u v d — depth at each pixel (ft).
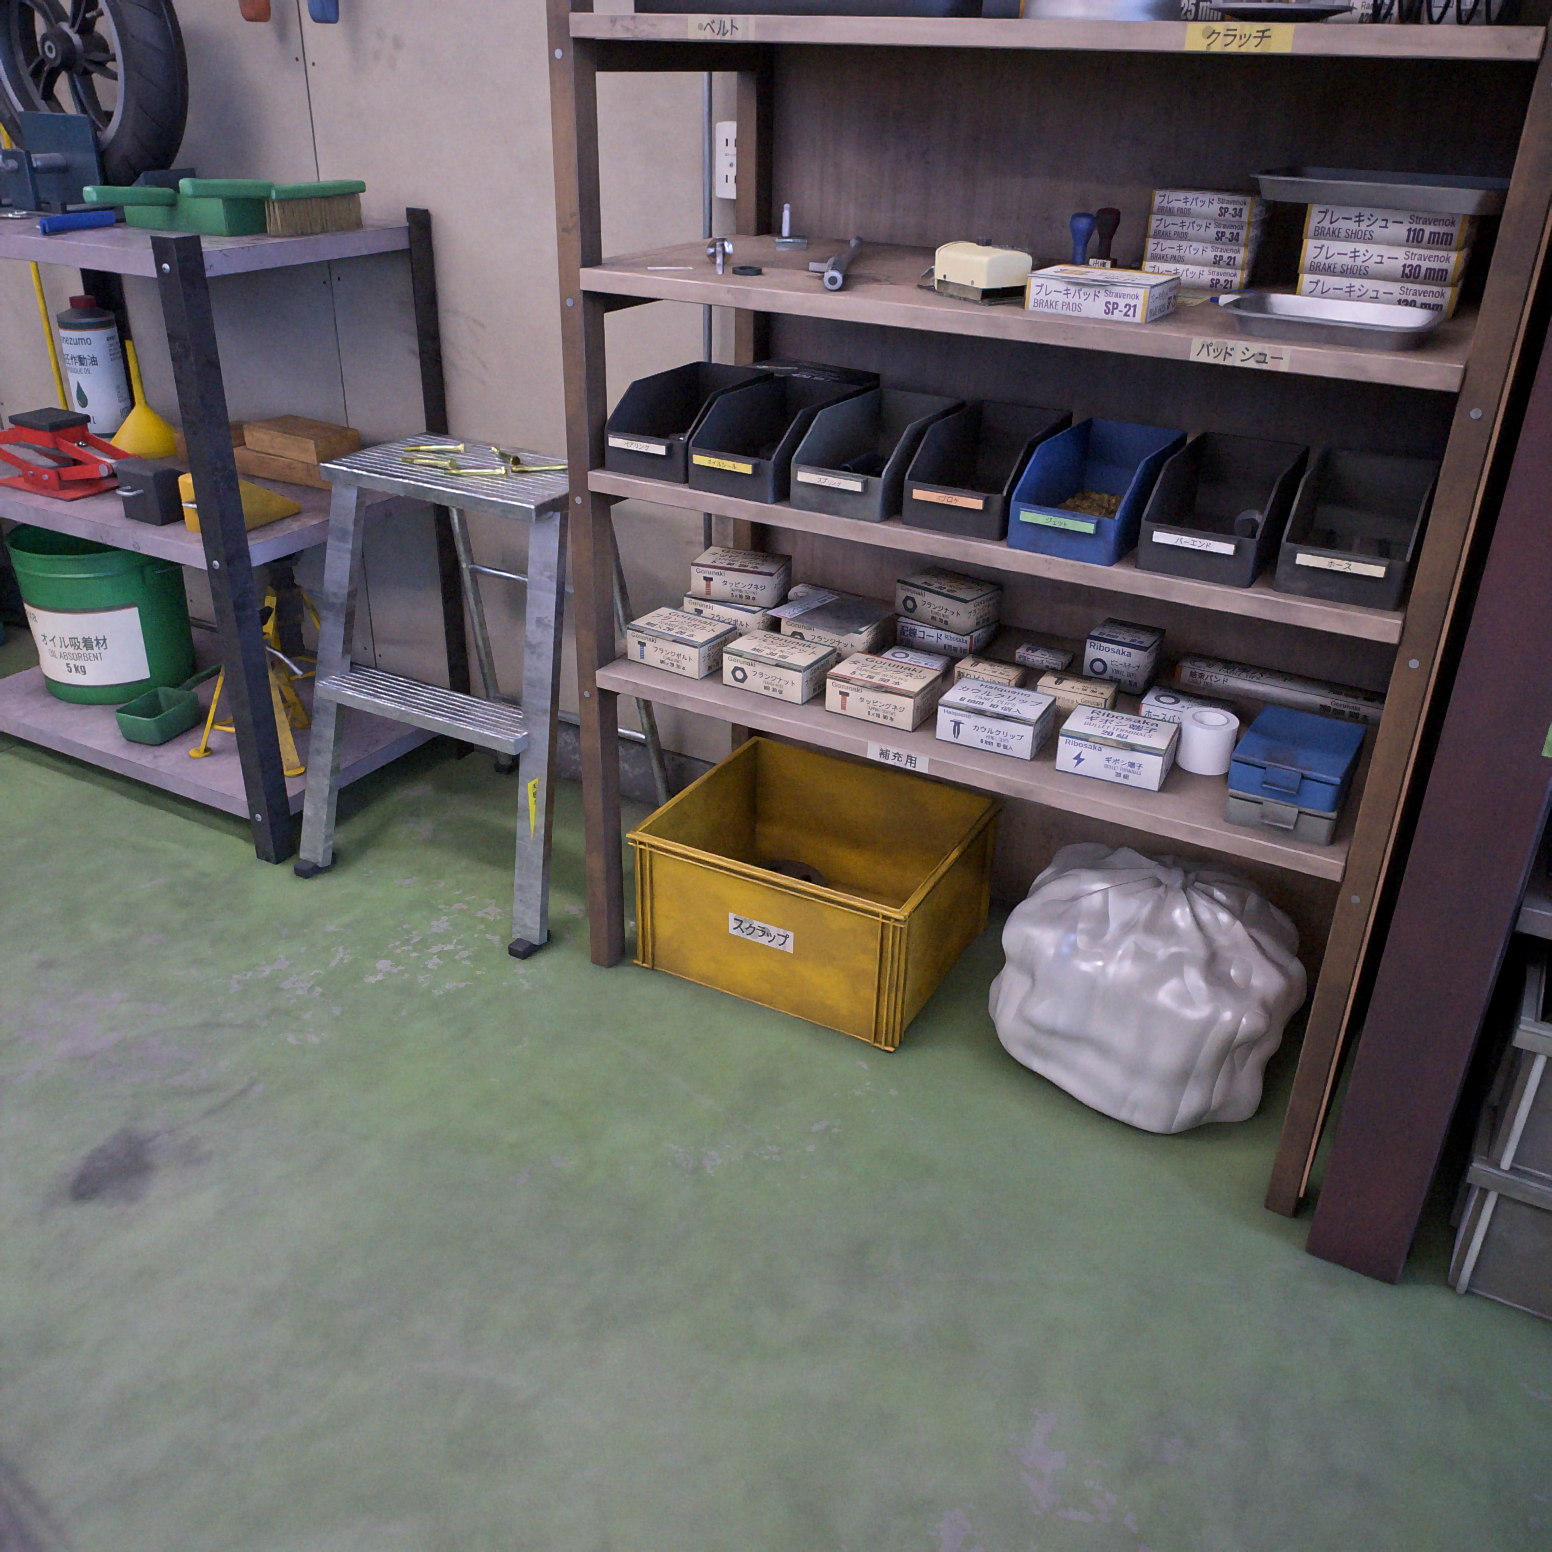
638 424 5.175
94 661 7.473
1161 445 4.658
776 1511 3.827
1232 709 4.973
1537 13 4.256
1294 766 4.267
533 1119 5.195
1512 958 5.427
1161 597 4.180
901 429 5.112
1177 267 4.620
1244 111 4.743
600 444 5.075
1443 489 3.702
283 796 6.675
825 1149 5.089
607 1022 5.719
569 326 4.849
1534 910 4.019
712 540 6.538
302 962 6.042
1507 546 3.555
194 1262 4.556
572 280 4.770
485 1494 3.852
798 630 5.539
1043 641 5.766
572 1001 5.839
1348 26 3.393
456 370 6.886
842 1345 4.322
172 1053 5.484
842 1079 5.436
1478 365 3.551
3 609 9.624
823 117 5.459
